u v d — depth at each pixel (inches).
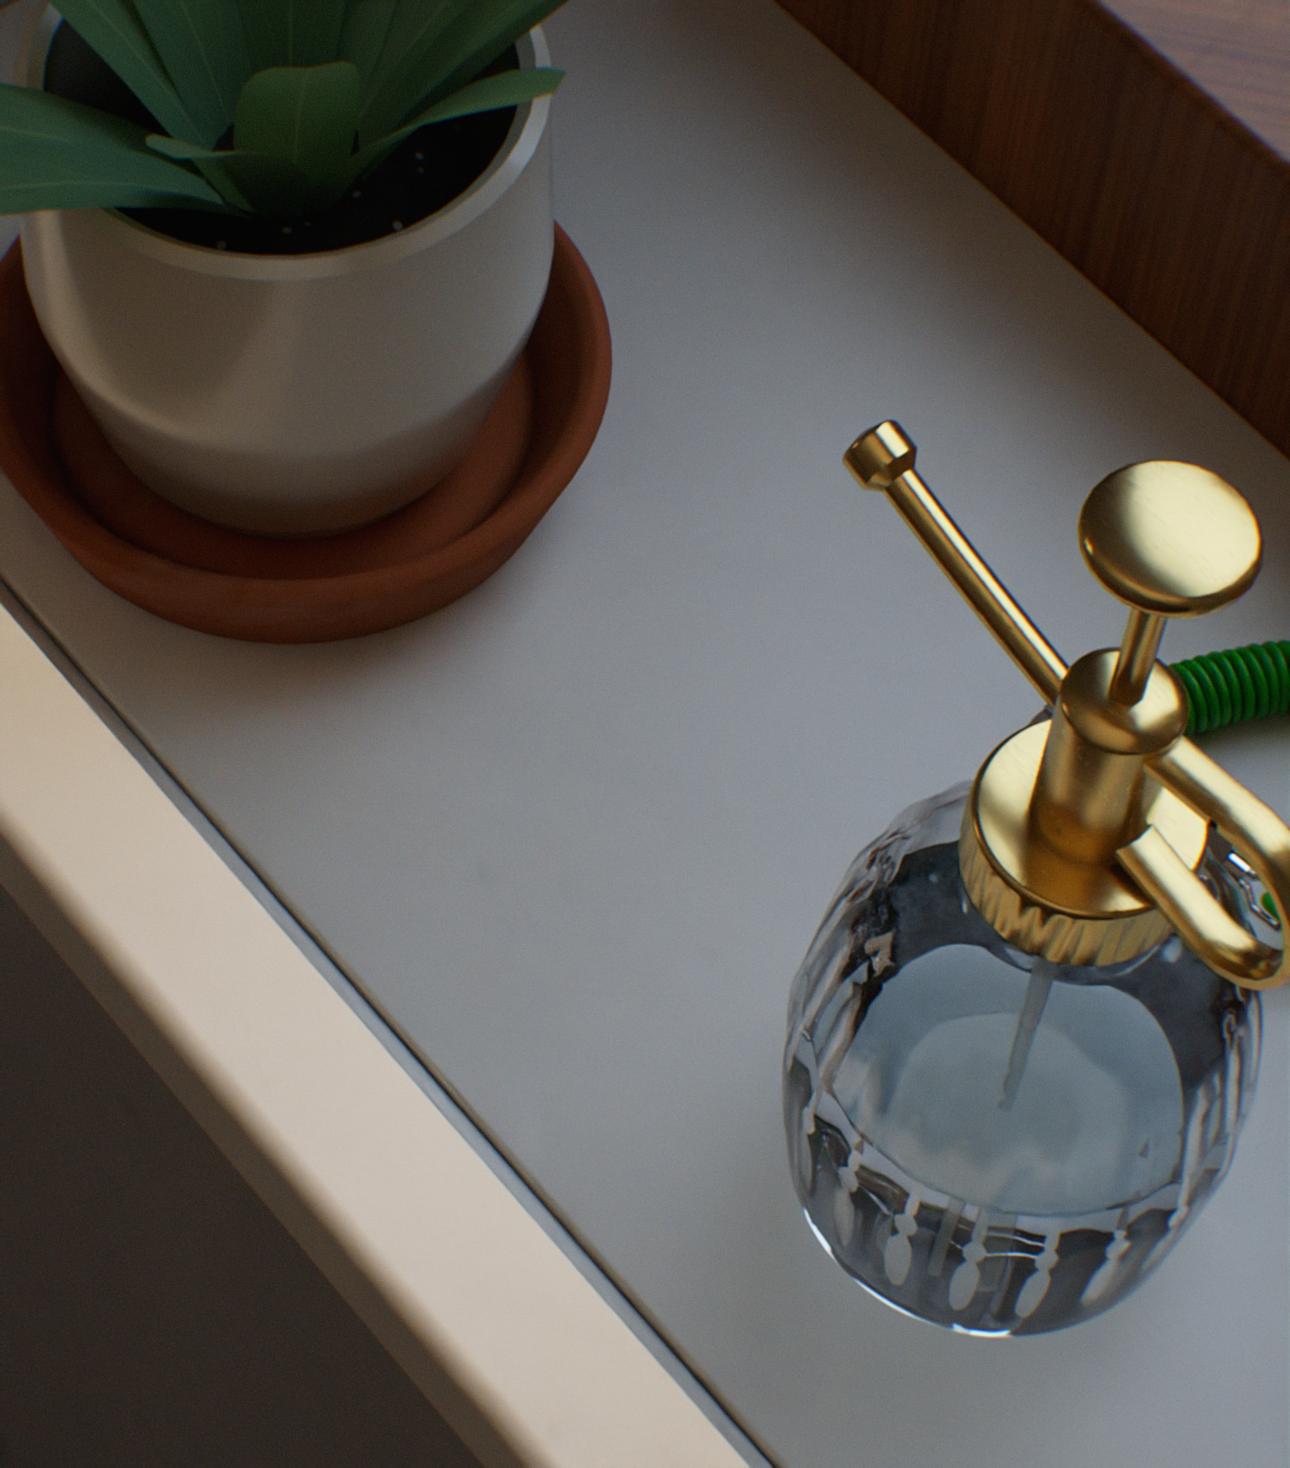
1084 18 24.64
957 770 23.91
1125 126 24.93
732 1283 21.84
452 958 23.01
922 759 23.95
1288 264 24.26
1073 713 18.02
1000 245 26.43
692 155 26.81
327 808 23.58
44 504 23.73
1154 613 16.75
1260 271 24.56
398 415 22.69
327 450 22.77
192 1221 30.15
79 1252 34.73
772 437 25.38
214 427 22.58
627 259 26.23
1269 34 24.44
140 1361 35.16
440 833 23.51
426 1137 22.31
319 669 24.18
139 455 23.53
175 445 22.92
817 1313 21.75
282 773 23.72
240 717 23.95
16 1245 37.22
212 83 22.92
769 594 24.64
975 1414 21.42
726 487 25.12
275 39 22.99
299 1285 28.34
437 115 21.14
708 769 23.85
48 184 21.17
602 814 23.63
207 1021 22.70
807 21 27.53
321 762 23.78
